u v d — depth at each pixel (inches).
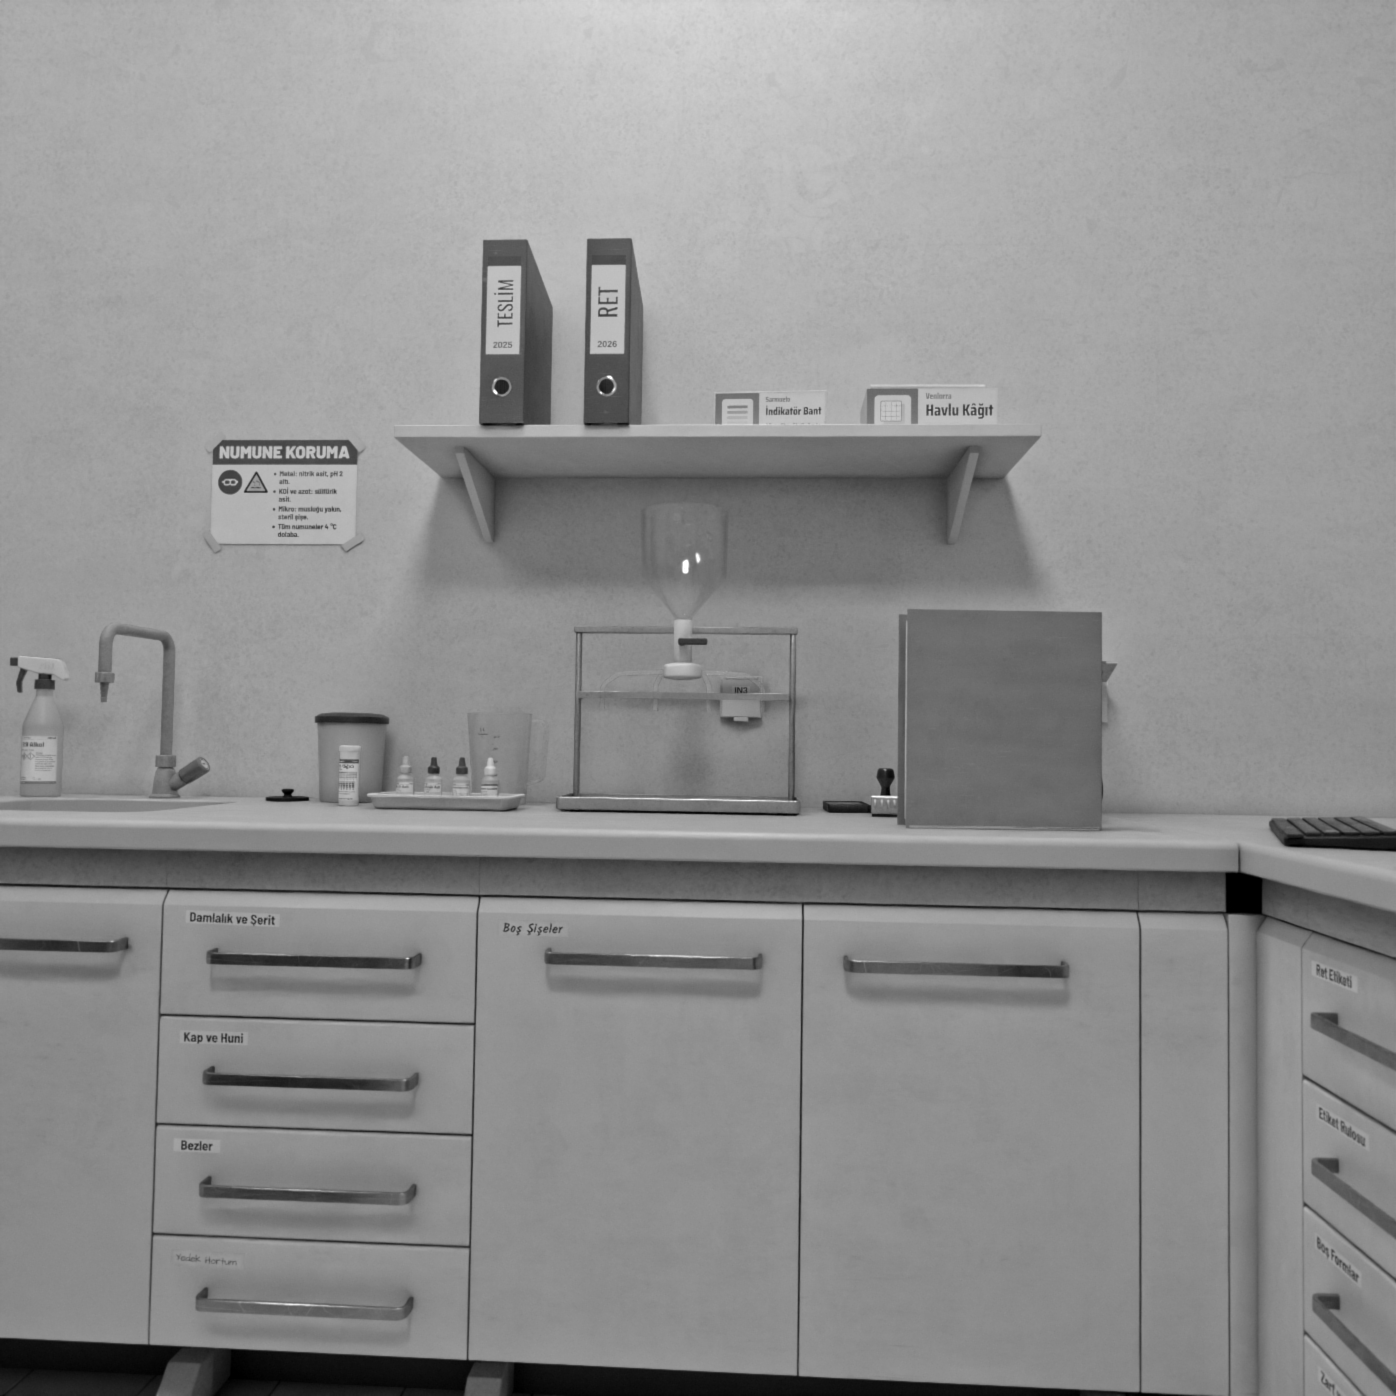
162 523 84.72
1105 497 80.60
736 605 81.89
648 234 83.35
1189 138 81.24
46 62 86.71
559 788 82.14
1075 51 81.98
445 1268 57.75
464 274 84.07
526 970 58.09
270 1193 57.13
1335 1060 48.11
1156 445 80.53
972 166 82.10
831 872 57.67
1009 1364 55.89
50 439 85.51
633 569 82.44
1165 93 81.47
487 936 58.28
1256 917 56.04
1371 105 80.56
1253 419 80.19
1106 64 81.81
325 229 84.85
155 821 58.41
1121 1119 56.03
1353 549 79.43
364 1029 58.48
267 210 85.18
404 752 82.94
